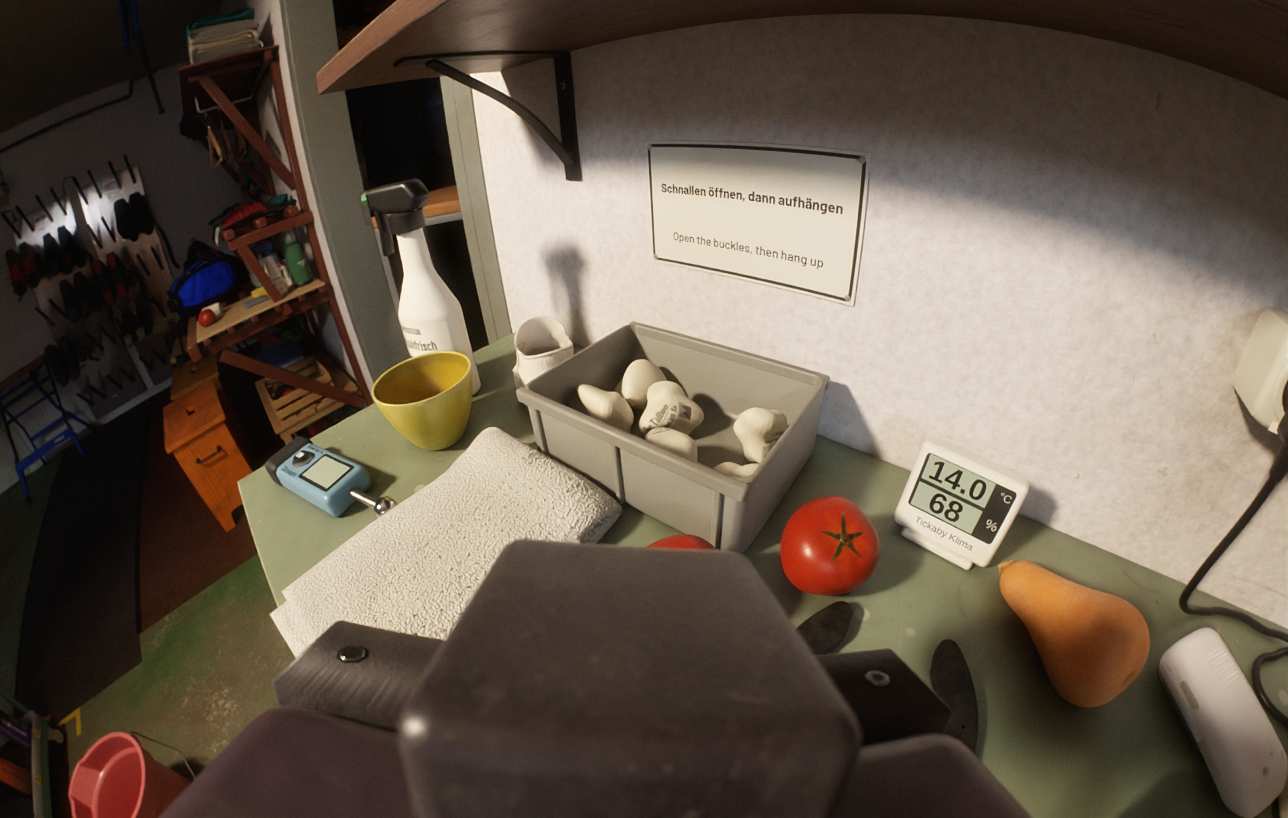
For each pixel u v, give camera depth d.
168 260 2.403
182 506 1.553
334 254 1.254
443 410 0.399
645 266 0.479
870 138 0.282
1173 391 0.203
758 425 0.364
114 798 0.466
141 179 2.019
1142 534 0.246
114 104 1.638
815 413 0.363
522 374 0.466
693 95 0.350
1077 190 0.205
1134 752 0.146
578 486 0.346
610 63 0.381
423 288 0.446
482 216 0.625
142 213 1.929
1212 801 0.096
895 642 0.250
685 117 0.366
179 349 2.082
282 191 1.527
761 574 0.306
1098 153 0.186
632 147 0.416
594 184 0.469
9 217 1.251
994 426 0.312
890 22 0.230
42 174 1.374
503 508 0.341
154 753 0.690
